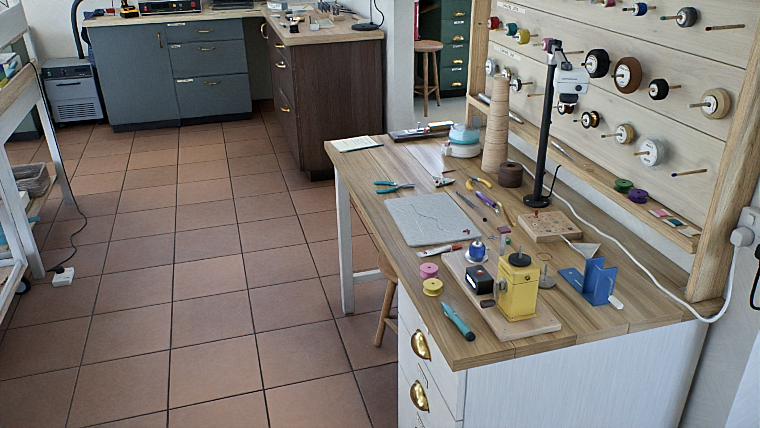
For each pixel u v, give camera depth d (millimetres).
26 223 2670
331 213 3345
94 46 4250
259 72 5264
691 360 1367
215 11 4475
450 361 1151
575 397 1310
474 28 2135
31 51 3113
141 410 2050
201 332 2423
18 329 2459
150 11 4330
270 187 3671
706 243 1215
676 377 1380
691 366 1377
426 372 1401
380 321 2254
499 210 1688
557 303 1291
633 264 1425
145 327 2458
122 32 4260
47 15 4624
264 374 2198
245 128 4665
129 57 4345
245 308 2564
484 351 1156
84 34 4239
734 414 1343
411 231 1573
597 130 1618
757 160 1148
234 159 4090
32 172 3337
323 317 2499
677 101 1323
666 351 1326
